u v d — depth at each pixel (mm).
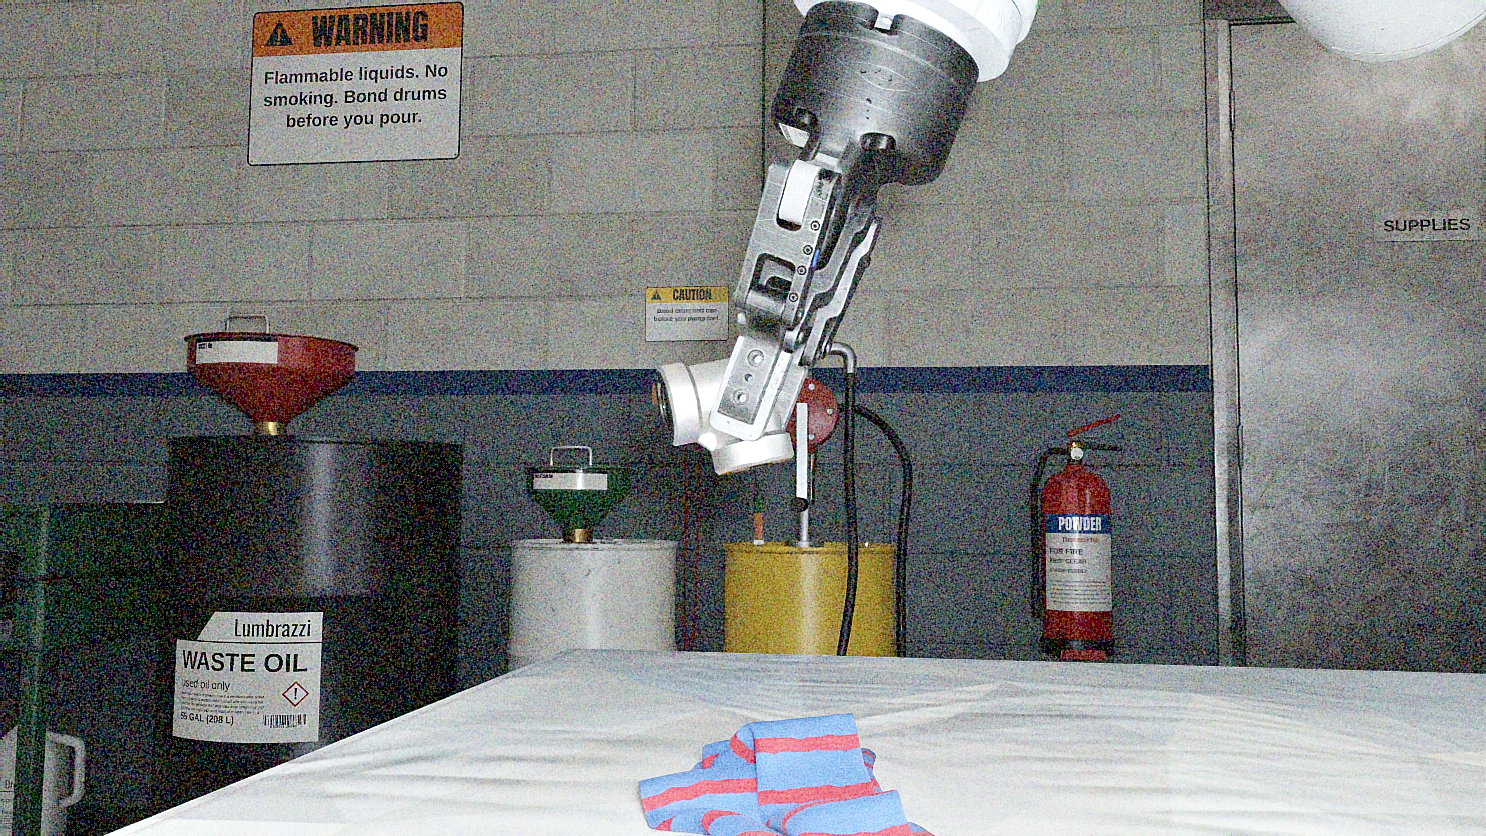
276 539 2132
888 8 446
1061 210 2639
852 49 442
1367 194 2566
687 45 2791
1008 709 804
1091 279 2618
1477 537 2482
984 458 2620
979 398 2636
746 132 2756
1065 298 2626
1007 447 2615
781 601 2250
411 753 645
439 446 2327
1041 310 2628
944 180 2681
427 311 2829
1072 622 2404
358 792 557
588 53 2828
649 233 2768
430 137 2861
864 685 907
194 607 2154
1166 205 2608
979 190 2668
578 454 2750
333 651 2145
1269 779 601
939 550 2618
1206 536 2542
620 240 2776
